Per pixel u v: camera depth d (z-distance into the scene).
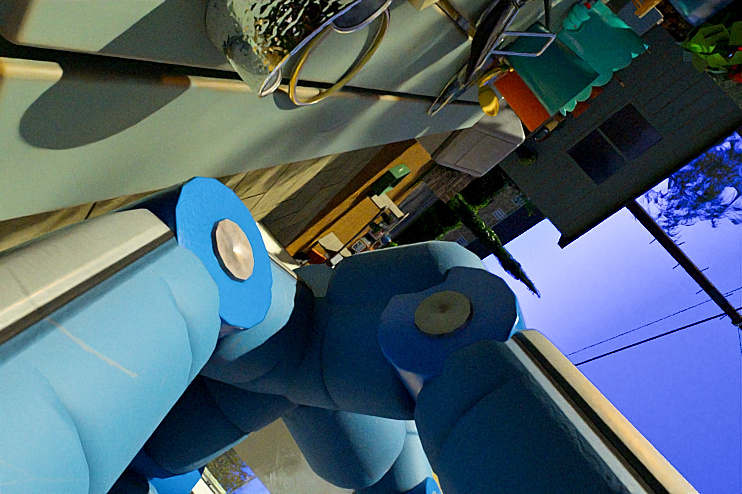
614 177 4.338
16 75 0.118
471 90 0.659
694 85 3.925
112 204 1.703
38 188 0.161
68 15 0.114
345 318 0.060
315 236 6.417
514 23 0.488
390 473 0.092
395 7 0.245
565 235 4.657
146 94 0.160
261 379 0.060
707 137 3.990
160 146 0.194
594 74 0.555
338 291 0.064
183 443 0.064
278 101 0.239
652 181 4.237
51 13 0.110
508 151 2.140
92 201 0.192
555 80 0.560
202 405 0.064
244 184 2.548
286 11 0.137
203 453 0.066
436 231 23.868
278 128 0.270
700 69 0.772
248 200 2.847
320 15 0.137
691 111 3.982
